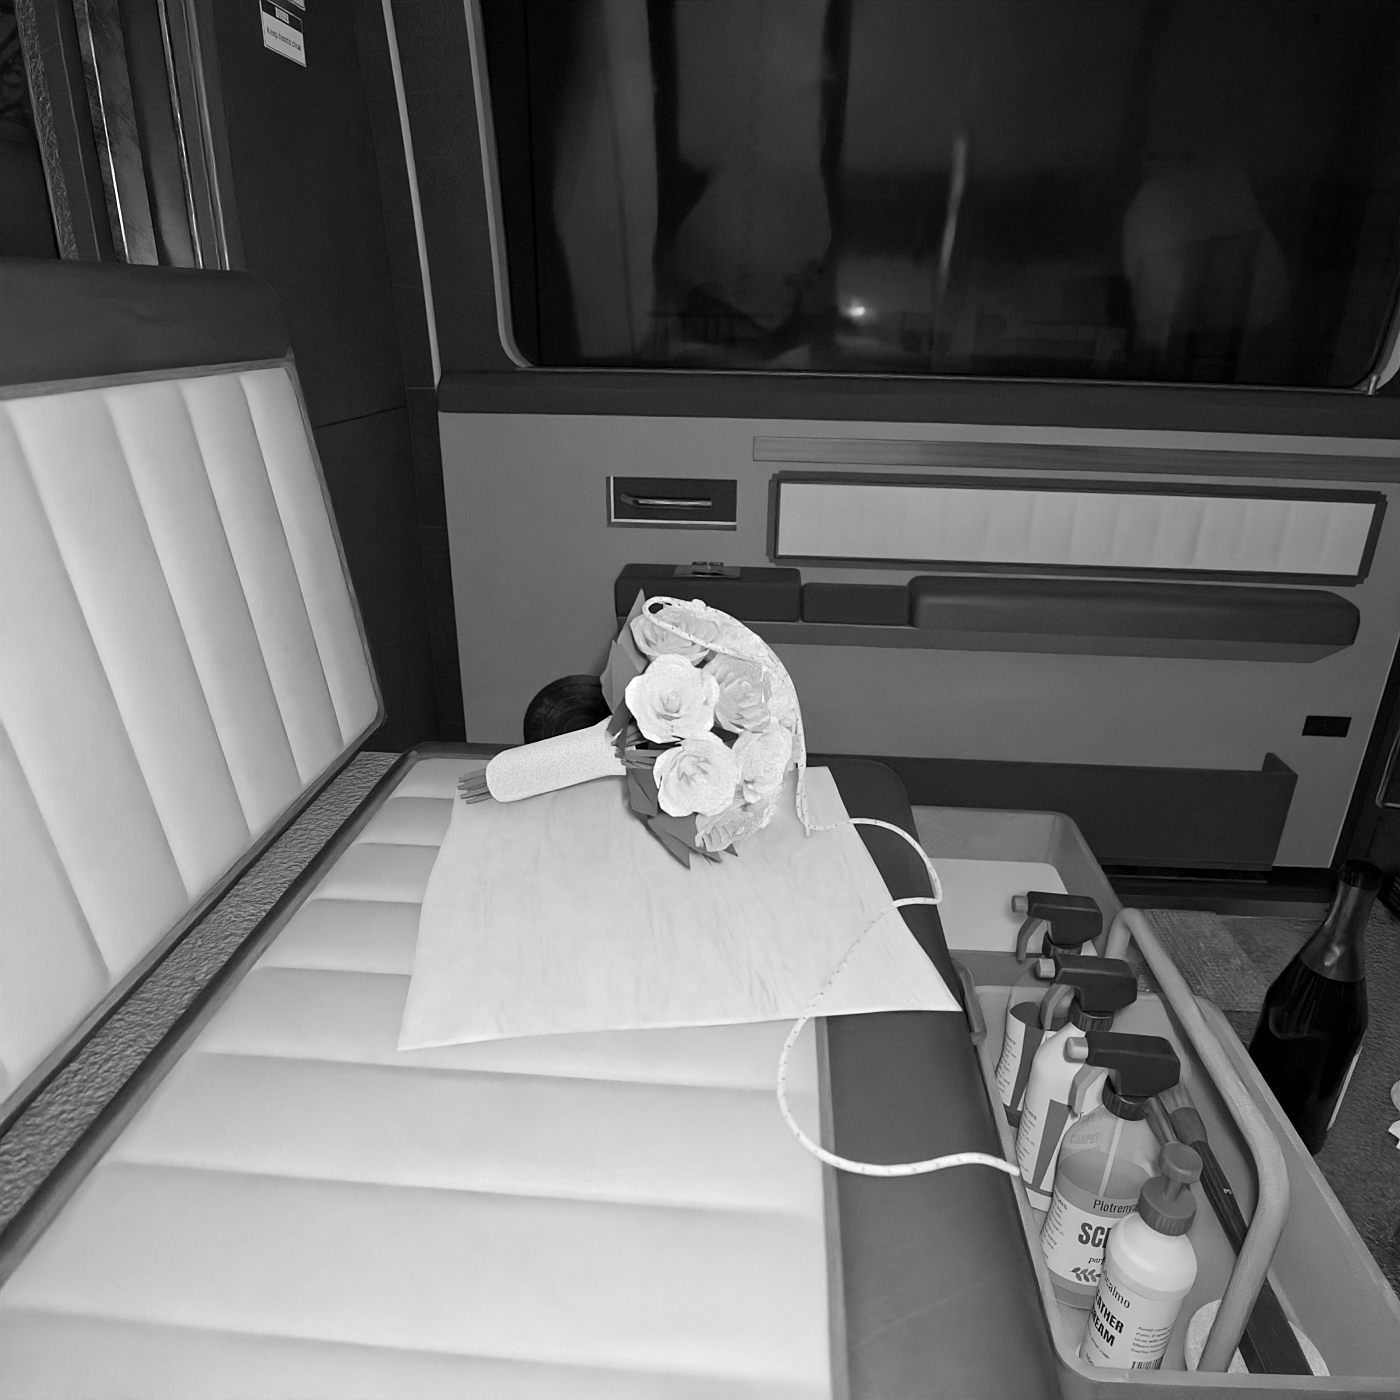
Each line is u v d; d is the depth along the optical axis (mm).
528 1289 364
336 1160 422
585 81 1041
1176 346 1148
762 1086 473
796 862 654
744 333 1177
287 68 856
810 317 1163
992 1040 956
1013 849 1233
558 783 670
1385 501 1117
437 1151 425
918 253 1117
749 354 1188
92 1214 389
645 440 1152
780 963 552
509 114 1065
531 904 603
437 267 1131
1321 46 969
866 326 1163
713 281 1149
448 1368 337
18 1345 337
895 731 1276
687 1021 505
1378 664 1196
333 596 750
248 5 786
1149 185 1061
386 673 1162
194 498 582
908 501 1154
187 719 558
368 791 805
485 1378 334
